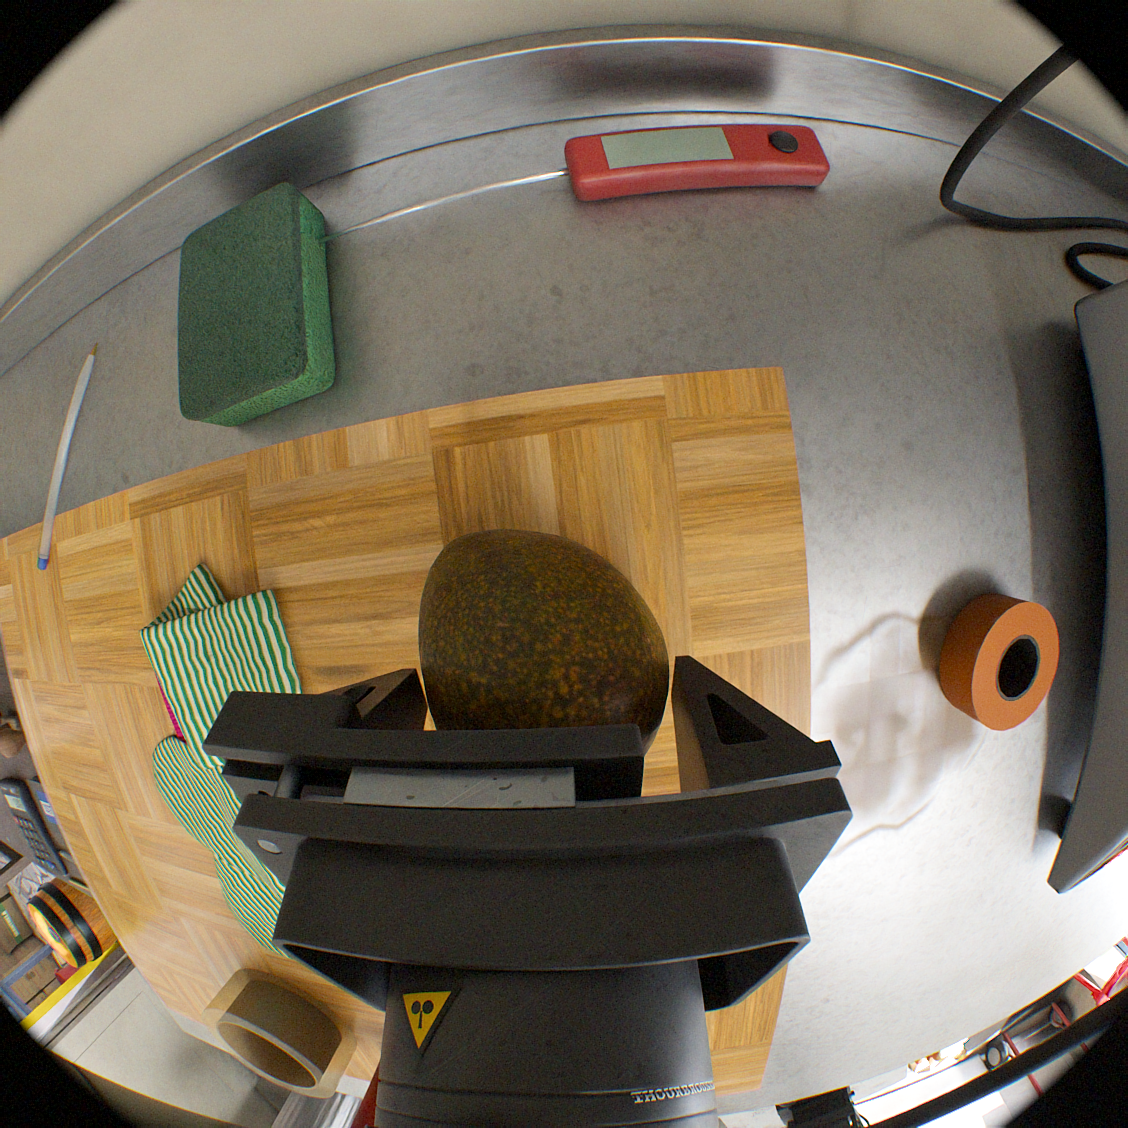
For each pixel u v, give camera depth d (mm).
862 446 184
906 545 186
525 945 60
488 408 193
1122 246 150
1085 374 166
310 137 156
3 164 73
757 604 192
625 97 165
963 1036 208
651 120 177
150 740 225
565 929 62
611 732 89
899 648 190
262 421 203
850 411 184
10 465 224
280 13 89
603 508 194
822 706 195
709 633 195
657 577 194
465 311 192
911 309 176
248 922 229
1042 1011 1072
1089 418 169
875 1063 214
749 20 120
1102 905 189
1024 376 173
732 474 189
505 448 194
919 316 176
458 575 143
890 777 195
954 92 120
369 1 98
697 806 75
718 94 160
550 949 59
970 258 169
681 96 163
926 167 166
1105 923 189
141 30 62
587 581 136
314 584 206
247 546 207
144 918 249
